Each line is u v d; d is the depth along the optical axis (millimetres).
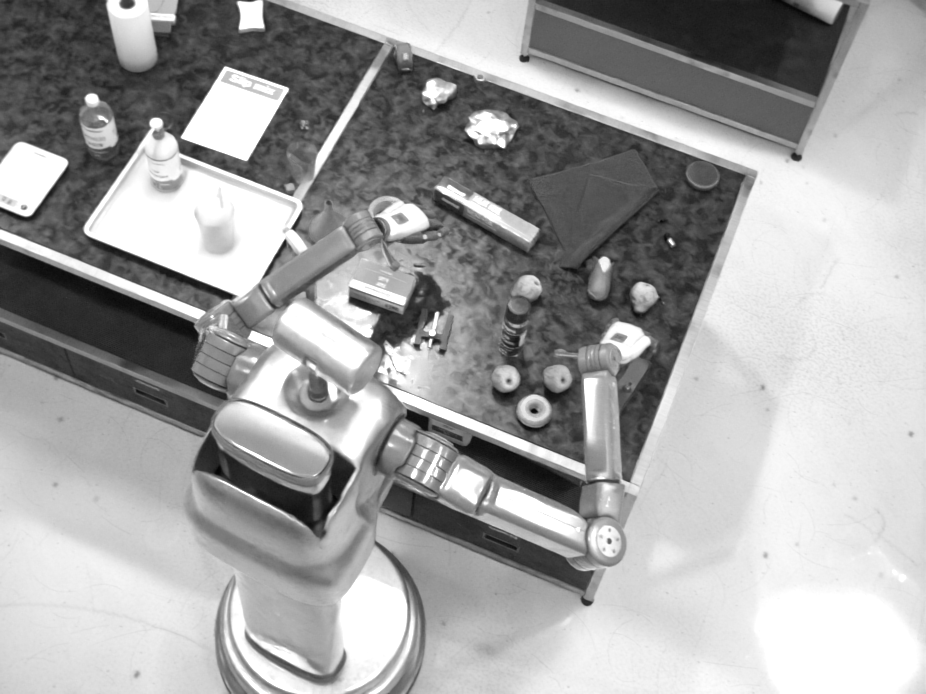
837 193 5053
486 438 3531
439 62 4157
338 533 2763
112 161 3879
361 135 3991
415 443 2843
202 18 4179
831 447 4504
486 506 2883
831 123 5225
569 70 5268
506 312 3495
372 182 3907
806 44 4991
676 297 3779
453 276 3762
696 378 4603
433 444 2826
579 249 3820
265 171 3899
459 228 3846
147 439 4342
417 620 3891
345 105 4044
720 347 4673
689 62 4932
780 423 4537
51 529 4165
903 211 5032
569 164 3991
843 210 5014
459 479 2851
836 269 4875
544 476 4022
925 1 5599
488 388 3589
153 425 4369
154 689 3940
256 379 2806
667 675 4070
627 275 3805
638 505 4347
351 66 4124
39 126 3924
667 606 4181
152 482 4268
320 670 3602
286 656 3608
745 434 4506
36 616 4024
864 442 4523
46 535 4155
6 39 4081
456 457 2852
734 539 4311
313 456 2631
